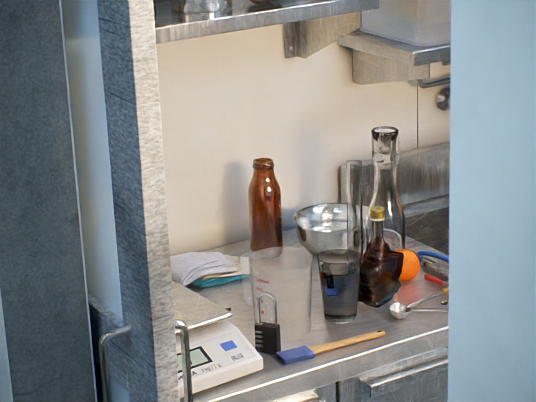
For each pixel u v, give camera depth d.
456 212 0.794
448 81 2.905
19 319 1.681
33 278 1.676
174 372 1.639
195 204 2.724
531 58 0.708
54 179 1.654
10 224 1.639
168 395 1.644
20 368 1.700
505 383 0.787
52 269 1.686
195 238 2.746
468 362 0.815
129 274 1.632
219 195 2.749
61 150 1.648
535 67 0.707
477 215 0.777
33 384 1.717
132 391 1.705
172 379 1.640
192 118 2.665
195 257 2.627
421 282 2.540
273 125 2.773
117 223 1.632
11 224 1.640
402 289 2.511
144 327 1.625
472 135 0.766
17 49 1.582
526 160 0.729
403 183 2.947
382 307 2.435
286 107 2.778
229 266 2.588
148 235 1.566
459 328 0.816
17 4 1.567
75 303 1.717
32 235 1.659
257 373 2.197
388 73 2.725
